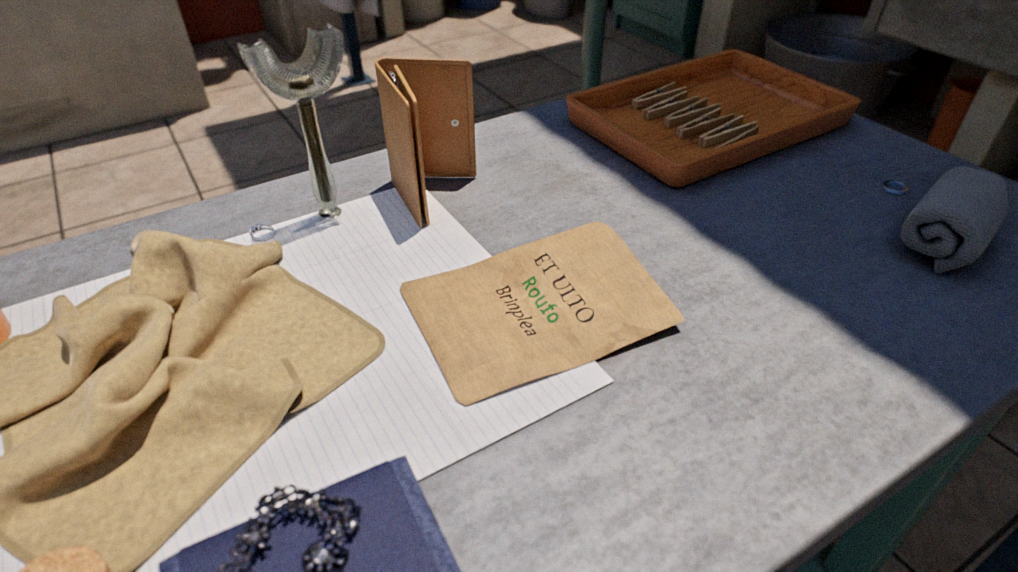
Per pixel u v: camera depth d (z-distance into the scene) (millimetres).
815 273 500
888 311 466
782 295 481
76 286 496
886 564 1140
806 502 351
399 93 486
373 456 374
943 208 473
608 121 637
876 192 587
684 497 354
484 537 338
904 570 1132
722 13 2498
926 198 493
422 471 366
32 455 345
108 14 2252
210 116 2548
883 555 805
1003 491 1247
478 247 528
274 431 389
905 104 2553
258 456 375
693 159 577
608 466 370
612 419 395
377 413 398
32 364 426
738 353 436
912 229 493
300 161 2264
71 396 398
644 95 716
